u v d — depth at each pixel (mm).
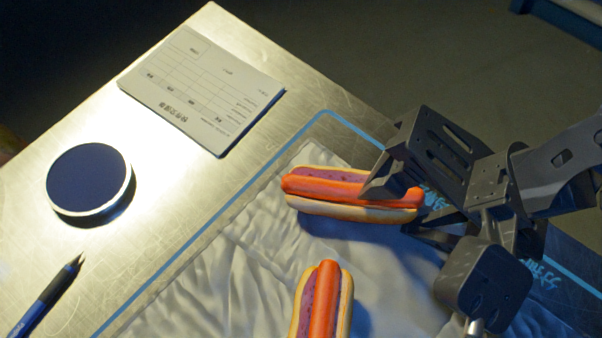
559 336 473
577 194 357
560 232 519
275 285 502
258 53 635
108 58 1618
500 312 350
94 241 530
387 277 503
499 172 389
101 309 499
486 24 1633
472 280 341
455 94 1517
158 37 1651
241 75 614
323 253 515
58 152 580
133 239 530
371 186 442
